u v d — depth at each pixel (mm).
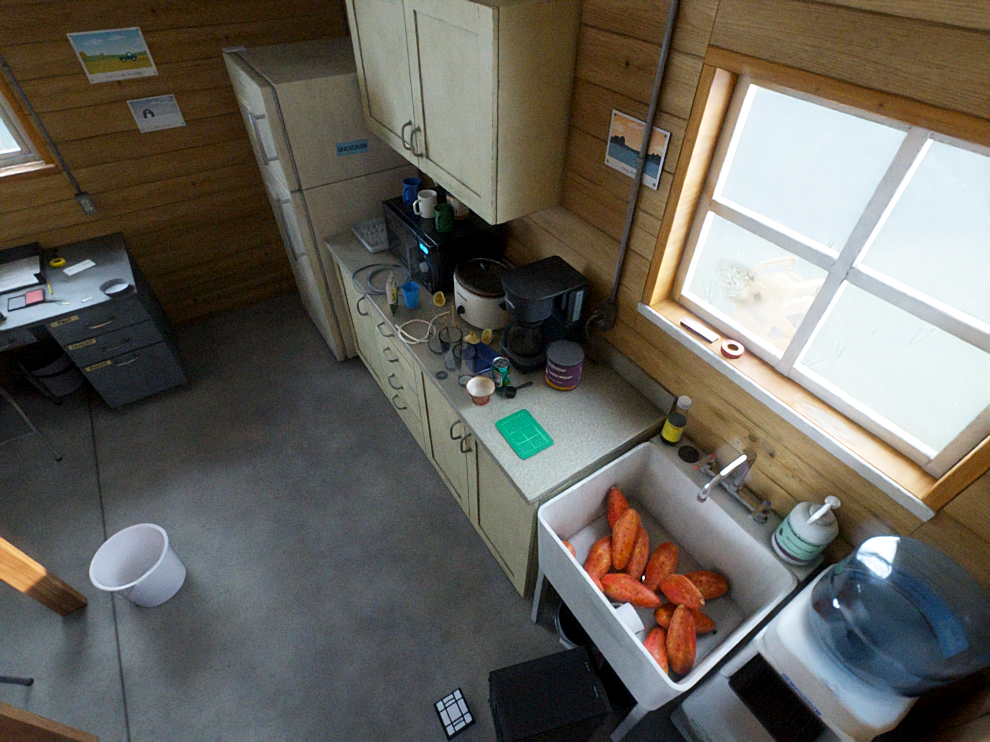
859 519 1305
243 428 2829
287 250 3171
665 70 1281
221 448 2729
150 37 2489
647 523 1837
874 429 1279
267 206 3279
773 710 1383
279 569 2263
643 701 1407
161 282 3189
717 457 1658
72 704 1887
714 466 1650
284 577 2238
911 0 848
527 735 1471
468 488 2155
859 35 924
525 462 1614
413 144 1994
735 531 1522
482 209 1730
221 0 2556
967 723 1098
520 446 1655
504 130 1522
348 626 2098
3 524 2396
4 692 1911
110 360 2633
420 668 1991
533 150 1628
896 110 921
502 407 1779
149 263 3086
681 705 1760
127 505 2478
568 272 1782
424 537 2383
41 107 2419
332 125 2314
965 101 840
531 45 1408
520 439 1675
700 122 1256
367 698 1916
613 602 1635
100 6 2332
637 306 1687
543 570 1703
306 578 2237
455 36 1488
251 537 2369
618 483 1766
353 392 3038
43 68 2346
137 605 2144
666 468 1690
